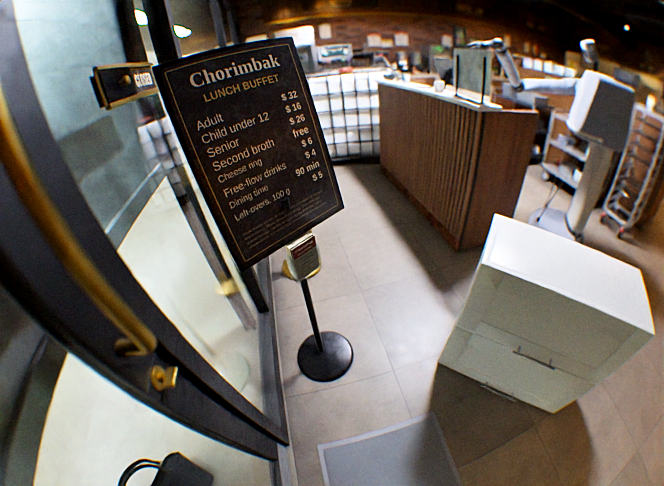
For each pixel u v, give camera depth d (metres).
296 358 1.428
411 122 2.029
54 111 0.328
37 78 0.265
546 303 0.660
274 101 0.707
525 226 0.870
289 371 1.370
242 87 0.641
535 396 0.879
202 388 0.513
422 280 1.717
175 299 1.925
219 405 0.561
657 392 0.530
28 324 0.242
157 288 2.054
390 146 2.612
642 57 2.021
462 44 4.611
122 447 1.018
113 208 0.536
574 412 0.779
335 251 2.089
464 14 4.097
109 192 0.525
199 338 1.613
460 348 1.074
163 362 0.400
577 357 0.640
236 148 0.679
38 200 0.154
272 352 1.329
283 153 0.767
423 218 2.247
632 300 0.476
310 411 1.177
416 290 1.662
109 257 0.307
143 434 1.096
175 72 0.527
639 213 1.369
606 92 0.808
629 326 0.433
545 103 2.303
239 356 1.480
